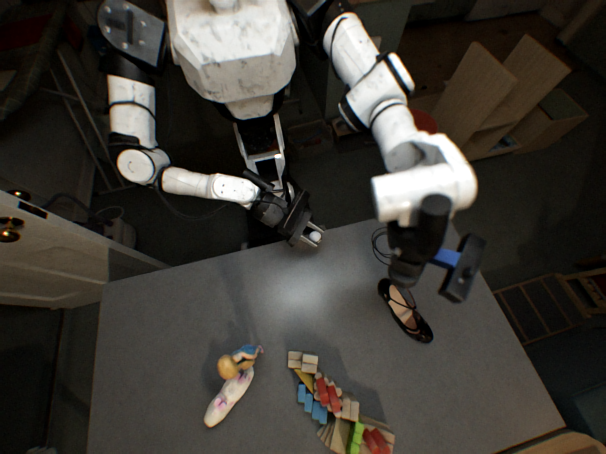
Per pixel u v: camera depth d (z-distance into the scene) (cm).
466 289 34.0
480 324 68.9
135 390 63.6
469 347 66.4
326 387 56.5
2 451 119.8
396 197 29.1
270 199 61.8
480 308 70.8
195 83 53.3
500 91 121.8
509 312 138.8
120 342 68.8
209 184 58.3
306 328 69.5
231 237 170.1
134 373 65.3
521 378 62.9
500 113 151.7
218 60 47.5
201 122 220.8
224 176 57.9
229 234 171.2
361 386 63.1
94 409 61.8
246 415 60.8
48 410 127.3
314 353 63.4
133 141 51.7
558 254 159.7
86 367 136.4
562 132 180.8
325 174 192.2
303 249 80.0
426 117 155.9
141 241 170.2
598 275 136.7
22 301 119.1
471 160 181.9
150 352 67.5
